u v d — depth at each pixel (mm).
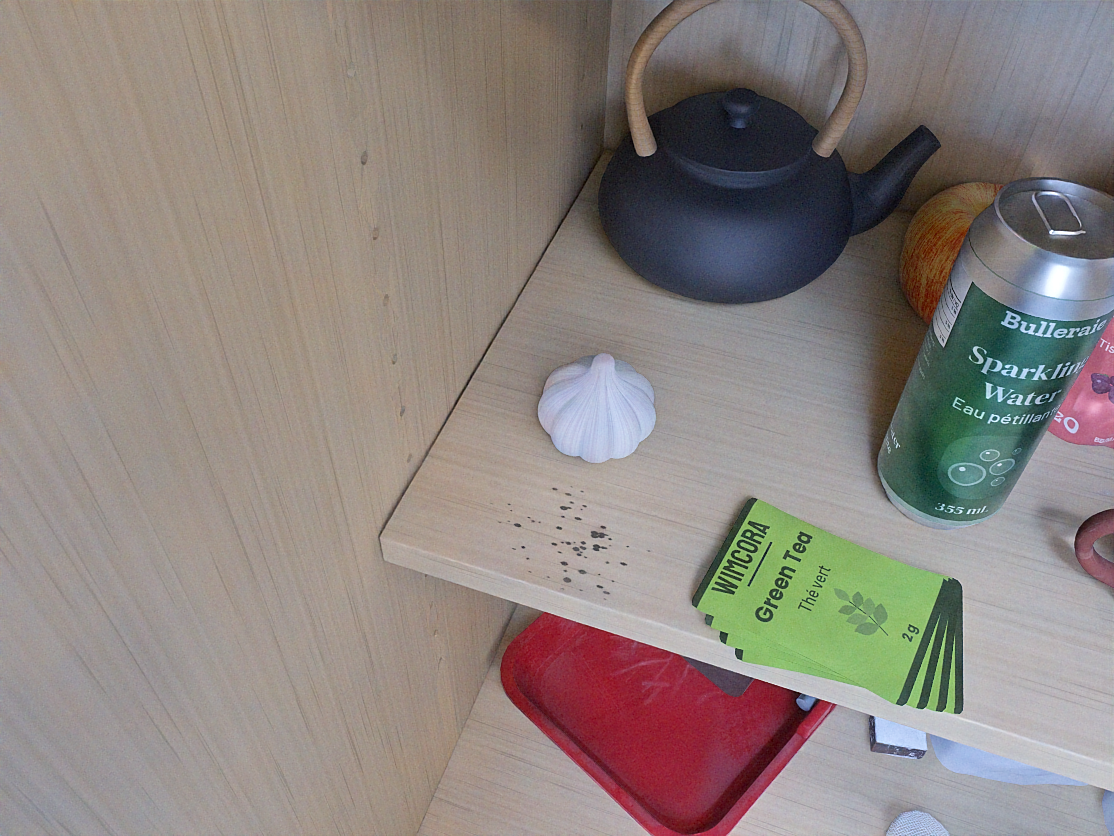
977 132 561
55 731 253
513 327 529
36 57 192
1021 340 349
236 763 360
